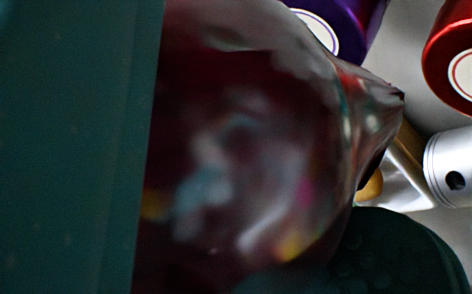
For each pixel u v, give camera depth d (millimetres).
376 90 107
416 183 592
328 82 83
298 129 76
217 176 70
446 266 95
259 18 80
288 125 75
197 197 69
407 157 589
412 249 98
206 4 76
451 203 560
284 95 76
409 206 629
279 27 81
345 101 87
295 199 76
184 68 71
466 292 95
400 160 581
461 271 97
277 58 77
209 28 74
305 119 77
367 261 102
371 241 104
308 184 77
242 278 74
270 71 76
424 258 97
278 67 77
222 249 71
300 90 78
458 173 554
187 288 71
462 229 707
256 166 72
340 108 84
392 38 536
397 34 530
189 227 69
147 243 68
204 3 76
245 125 72
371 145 101
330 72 85
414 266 97
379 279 99
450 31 363
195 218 69
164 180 68
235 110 72
